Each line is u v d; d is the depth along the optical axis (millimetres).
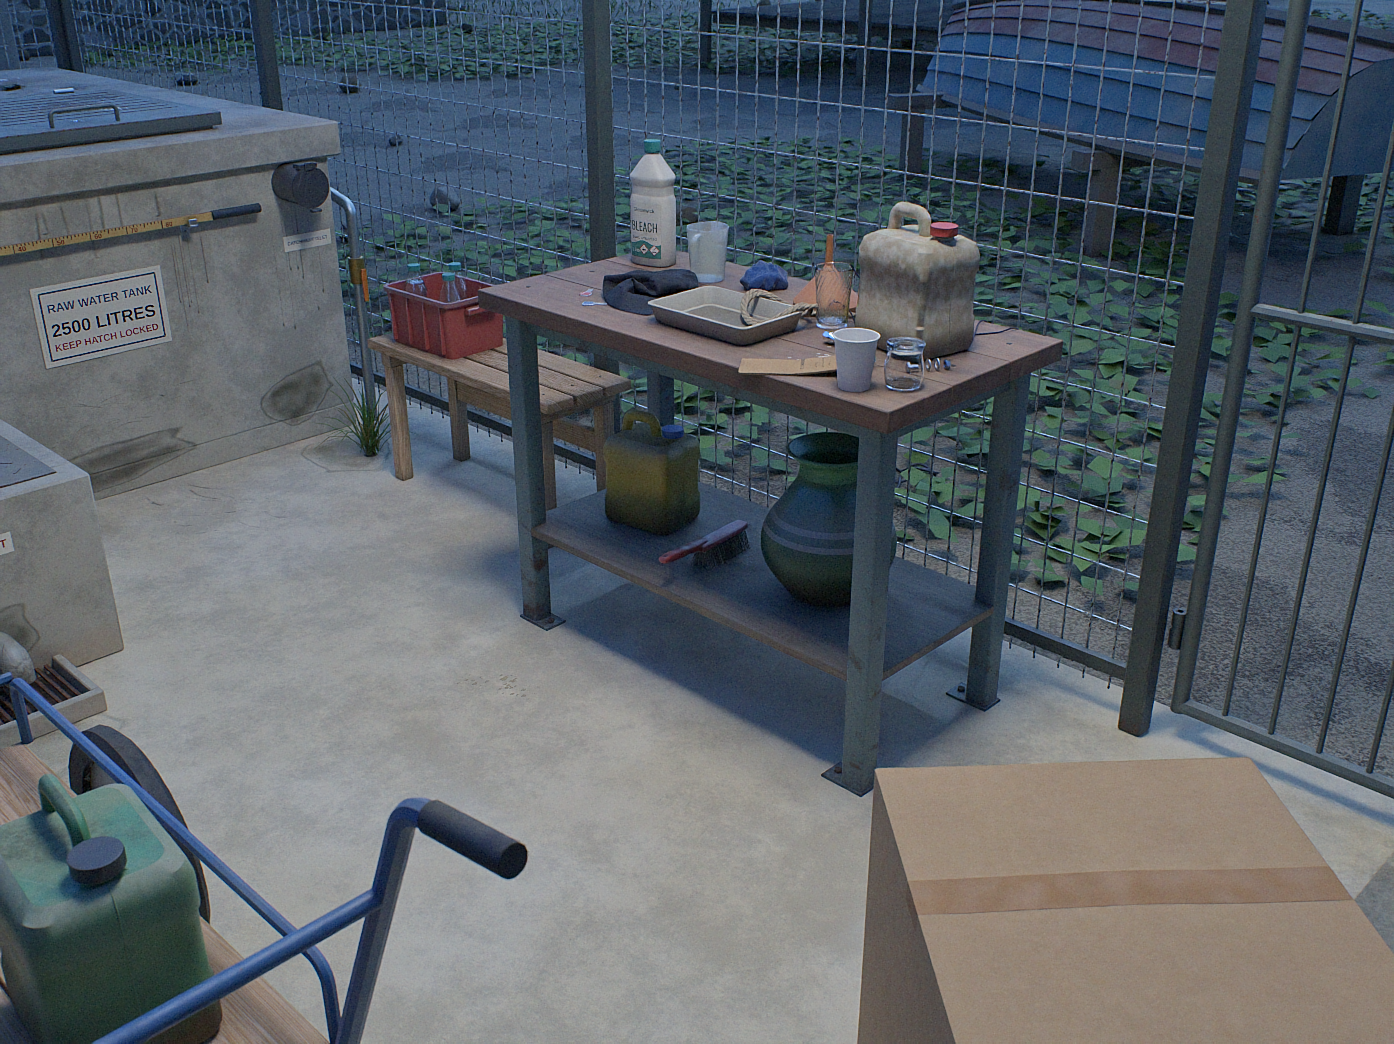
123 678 3024
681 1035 2074
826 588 2711
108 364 3816
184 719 2872
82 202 3637
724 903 2344
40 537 2917
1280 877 1607
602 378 3575
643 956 2228
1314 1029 1393
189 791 2642
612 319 2728
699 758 2736
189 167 3786
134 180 3688
